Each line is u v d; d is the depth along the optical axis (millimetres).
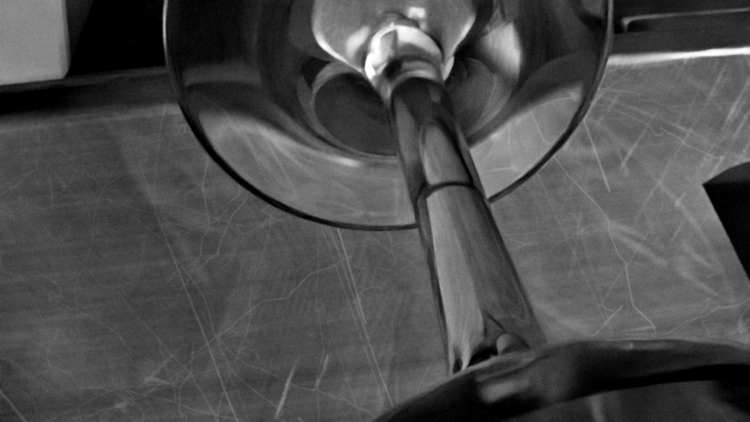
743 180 61
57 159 334
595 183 354
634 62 349
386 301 353
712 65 352
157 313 345
